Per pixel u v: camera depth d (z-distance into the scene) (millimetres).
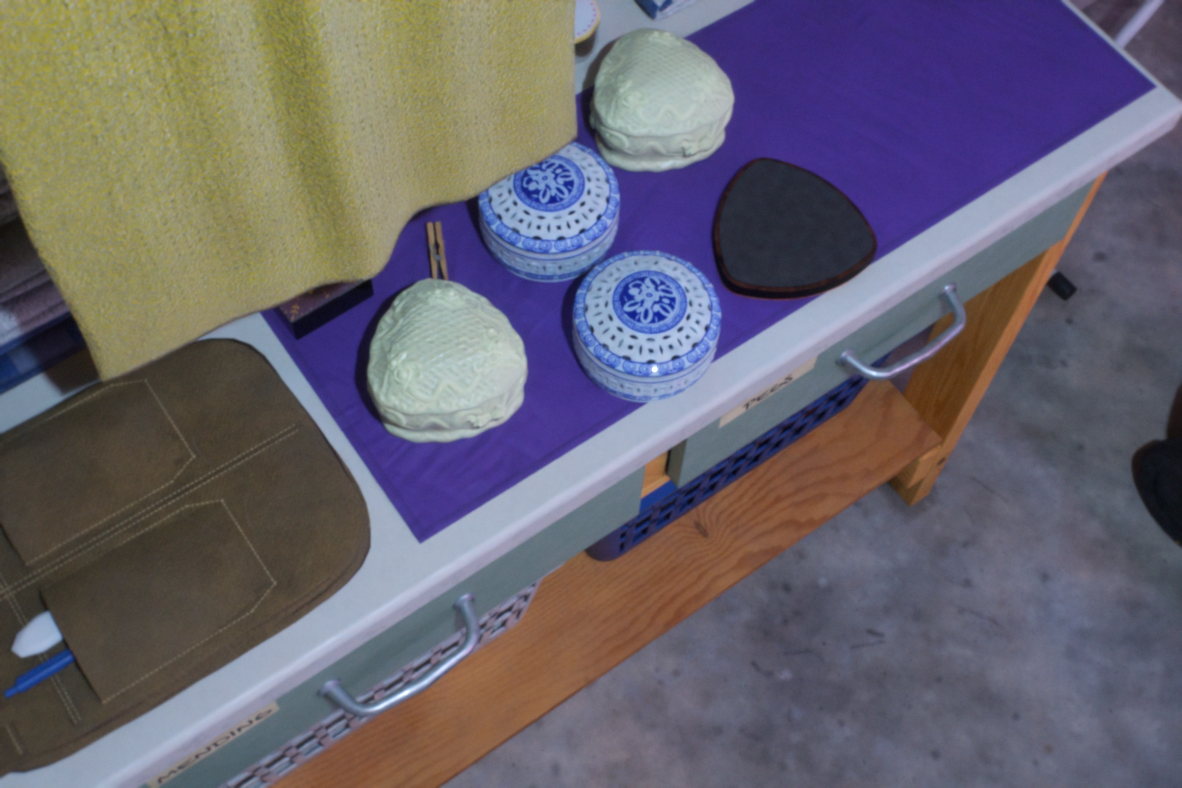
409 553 1095
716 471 1753
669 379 1132
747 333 1202
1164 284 2342
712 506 1877
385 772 1692
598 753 1929
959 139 1313
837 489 1897
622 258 1170
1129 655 2031
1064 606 2062
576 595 1809
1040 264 1568
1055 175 1300
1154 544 2116
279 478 1085
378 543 1097
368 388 1129
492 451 1138
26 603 1029
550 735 1938
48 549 1046
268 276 955
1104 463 2177
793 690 1984
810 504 1885
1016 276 1614
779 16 1377
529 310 1203
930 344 1325
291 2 776
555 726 1944
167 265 889
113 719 996
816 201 1253
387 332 1113
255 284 956
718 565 1838
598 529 1266
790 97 1328
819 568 2073
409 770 1694
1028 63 1362
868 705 1978
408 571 1088
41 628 1011
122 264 864
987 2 1398
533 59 955
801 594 2053
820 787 1921
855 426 1944
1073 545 2109
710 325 1142
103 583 1025
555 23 938
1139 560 2102
